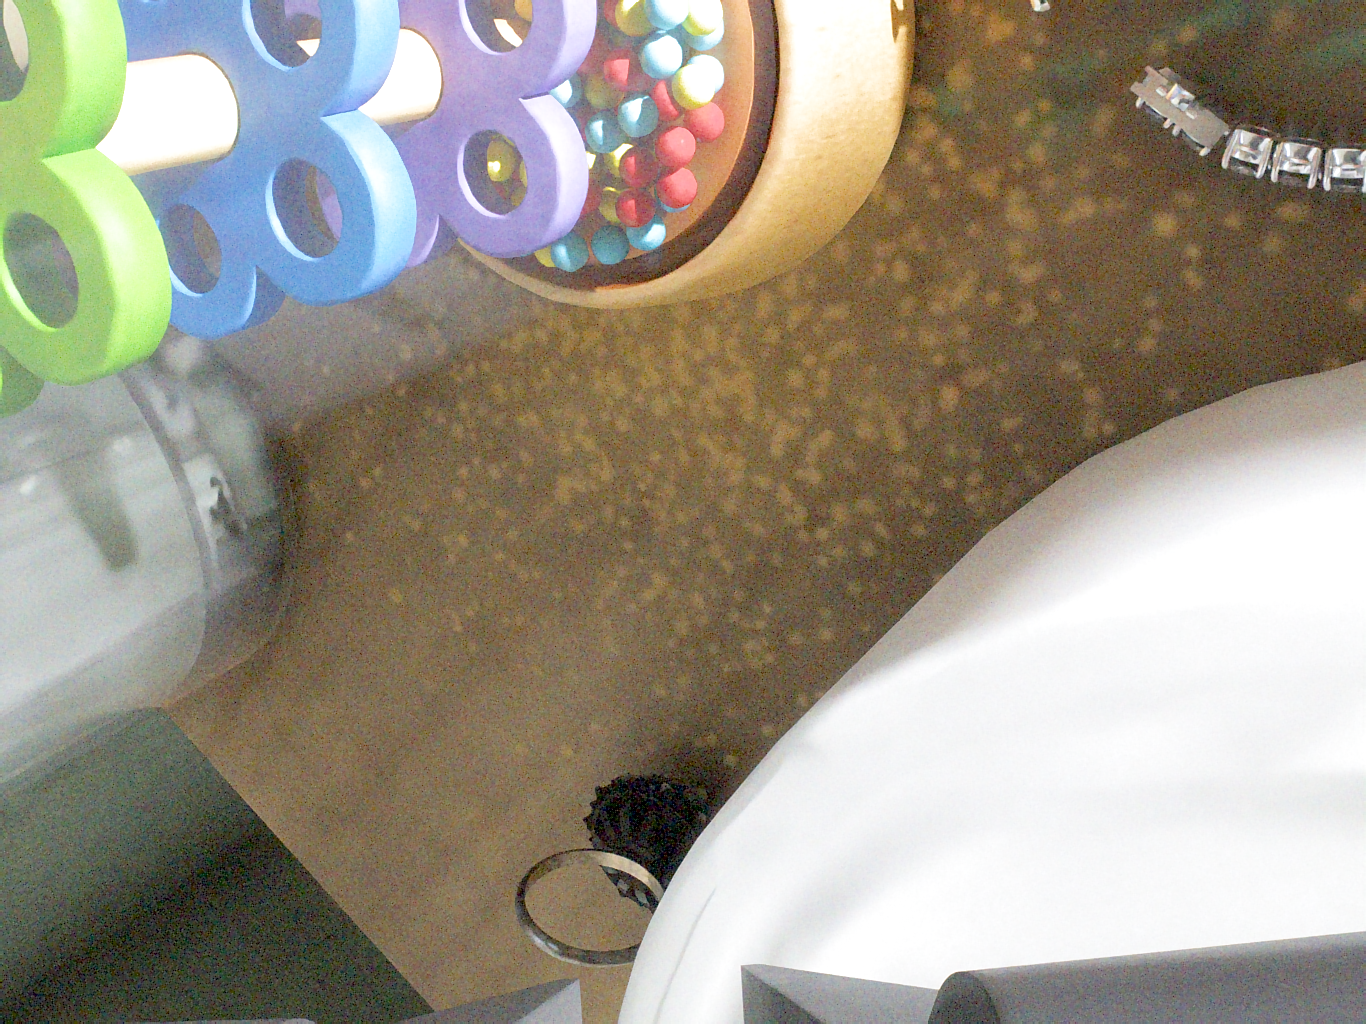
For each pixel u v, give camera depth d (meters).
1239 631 0.101
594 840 0.202
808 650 0.187
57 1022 0.855
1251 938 0.108
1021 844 0.115
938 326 0.163
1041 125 0.150
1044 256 0.154
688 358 0.181
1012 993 0.059
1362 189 0.132
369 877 0.248
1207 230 0.145
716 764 0.201
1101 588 0.107
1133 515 0.122
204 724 0.258
